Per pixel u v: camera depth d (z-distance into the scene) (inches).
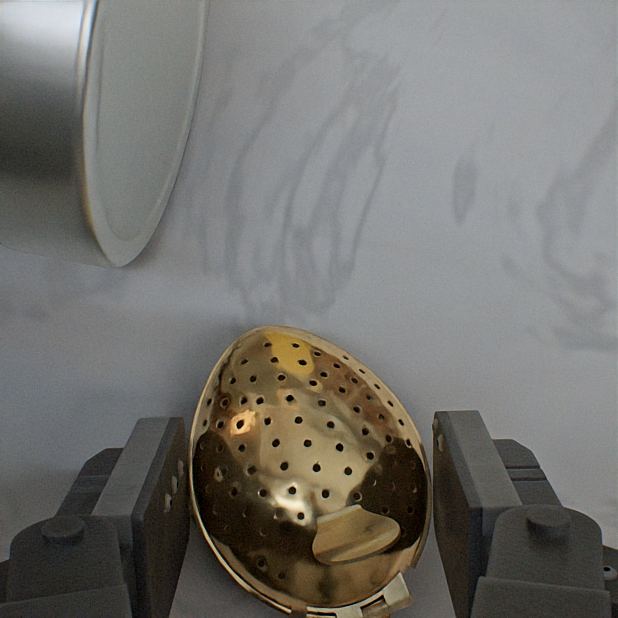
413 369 6.94
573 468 6.69
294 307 7.10
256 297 7.12
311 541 5.61
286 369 6.05
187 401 6.78
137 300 7.08
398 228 7.40
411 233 7.39
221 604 6.23
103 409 6.73
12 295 7.05
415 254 7.32
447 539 5.51
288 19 8.18
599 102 7.96
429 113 7.85
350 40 8.12
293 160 7.62
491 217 7.47
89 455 6.59
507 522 4.39
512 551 4.13
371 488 5.73
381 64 8.03
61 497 6.47
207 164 7.57
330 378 6.05
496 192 7.57
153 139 6.55
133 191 6.30
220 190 7.48
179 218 7.37
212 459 5.91
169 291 7.11
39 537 4.35
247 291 7.14
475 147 7.73
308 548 5.62
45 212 5.40
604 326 7.13
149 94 6.21
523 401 6.87
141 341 6.95
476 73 8.03
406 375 6.92
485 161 7.68
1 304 7.02
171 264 7.20
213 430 5.99
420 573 6.36
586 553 4.10
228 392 6.07
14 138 5.05
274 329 6.37
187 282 7.15
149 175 6.64
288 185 7.52
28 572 4.05
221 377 6.19
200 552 6.36
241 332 7.00
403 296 7.17
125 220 6.24
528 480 5.29
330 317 7.08
